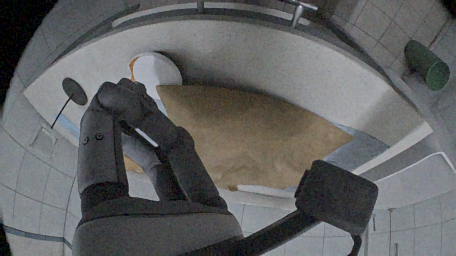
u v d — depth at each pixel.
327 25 0.394
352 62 0.098
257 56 0.117
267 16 0.147
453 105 0.230
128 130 0.071
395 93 0.105
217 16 0.091
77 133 0.291
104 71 0.116
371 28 0.417
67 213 0.398
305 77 0.129
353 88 0.124
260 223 0.603
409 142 0.164
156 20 0.084
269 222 0.610
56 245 0.255
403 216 0.602
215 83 0.152
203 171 0.087
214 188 0.087
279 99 0.164
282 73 0.131
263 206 0.606
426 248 0.345
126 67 0.121
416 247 0.421
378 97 0.121
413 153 0.203
